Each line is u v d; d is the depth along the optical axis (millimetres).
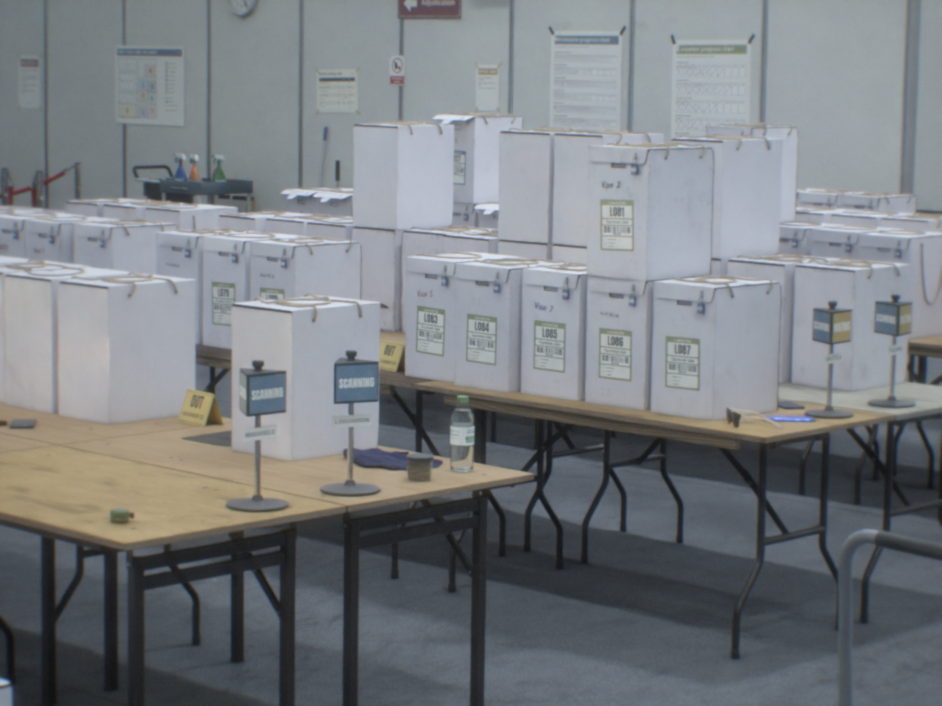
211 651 7227
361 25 16050
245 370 5767
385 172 9512
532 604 7919
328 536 8990
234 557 7058
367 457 6421
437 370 8129
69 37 18371
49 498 5866
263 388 5730
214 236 8988
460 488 6127
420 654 7231
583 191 8765
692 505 9736
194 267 9019
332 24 16252
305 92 16503
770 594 8124
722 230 8335
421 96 15699
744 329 7374
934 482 10364
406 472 6314
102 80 18121
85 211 10907
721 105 13937
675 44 14144
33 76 18736
